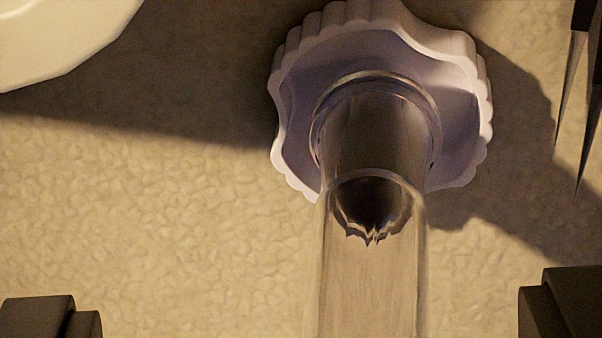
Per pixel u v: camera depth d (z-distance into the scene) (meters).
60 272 0.247
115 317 0.251
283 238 0.242
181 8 0.226
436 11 0.224
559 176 0.235
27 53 0.194
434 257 0.242
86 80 0.232
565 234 0.239
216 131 0.234
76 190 0.240
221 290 0.247
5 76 0.195
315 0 0.224
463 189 0.237
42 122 0.235
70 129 0.236
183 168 0.238
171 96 0.232
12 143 0.237
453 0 0.223
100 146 0.237
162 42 0.228
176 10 0.226
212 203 0.240
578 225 0.238
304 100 0.229
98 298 0.249
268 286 0.246
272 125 0.233
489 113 0.221
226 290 0.247
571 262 0.241
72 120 0.235
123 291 0.248
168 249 0.244
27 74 0.195
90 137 0.236
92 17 0.191
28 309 0.136
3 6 0.193
